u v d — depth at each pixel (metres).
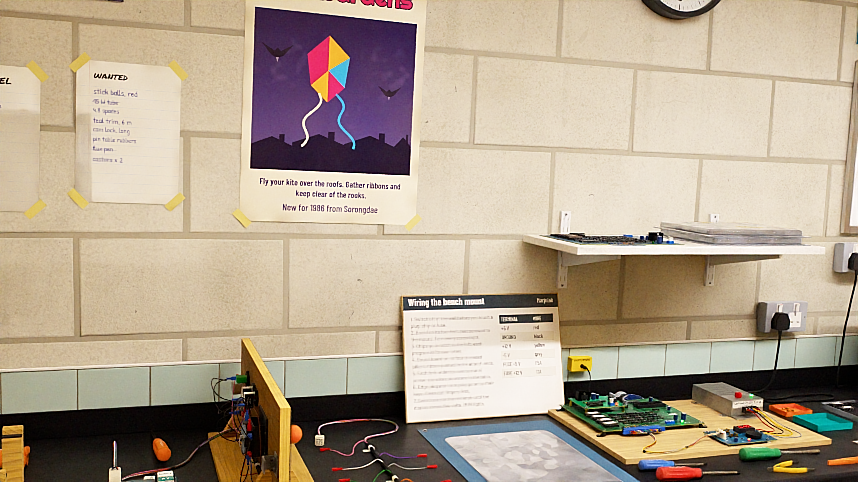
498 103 2.072
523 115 2.098
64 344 1.809
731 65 2.282
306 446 1.824
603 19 2.141
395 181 2.007
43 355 1.797
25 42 1.716
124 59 1.782
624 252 1.902
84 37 1.751
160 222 1.844
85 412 1.825
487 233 2.103
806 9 2.343
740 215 2.350
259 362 1.675
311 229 1.956
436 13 1.995
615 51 2.162
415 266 2.051
